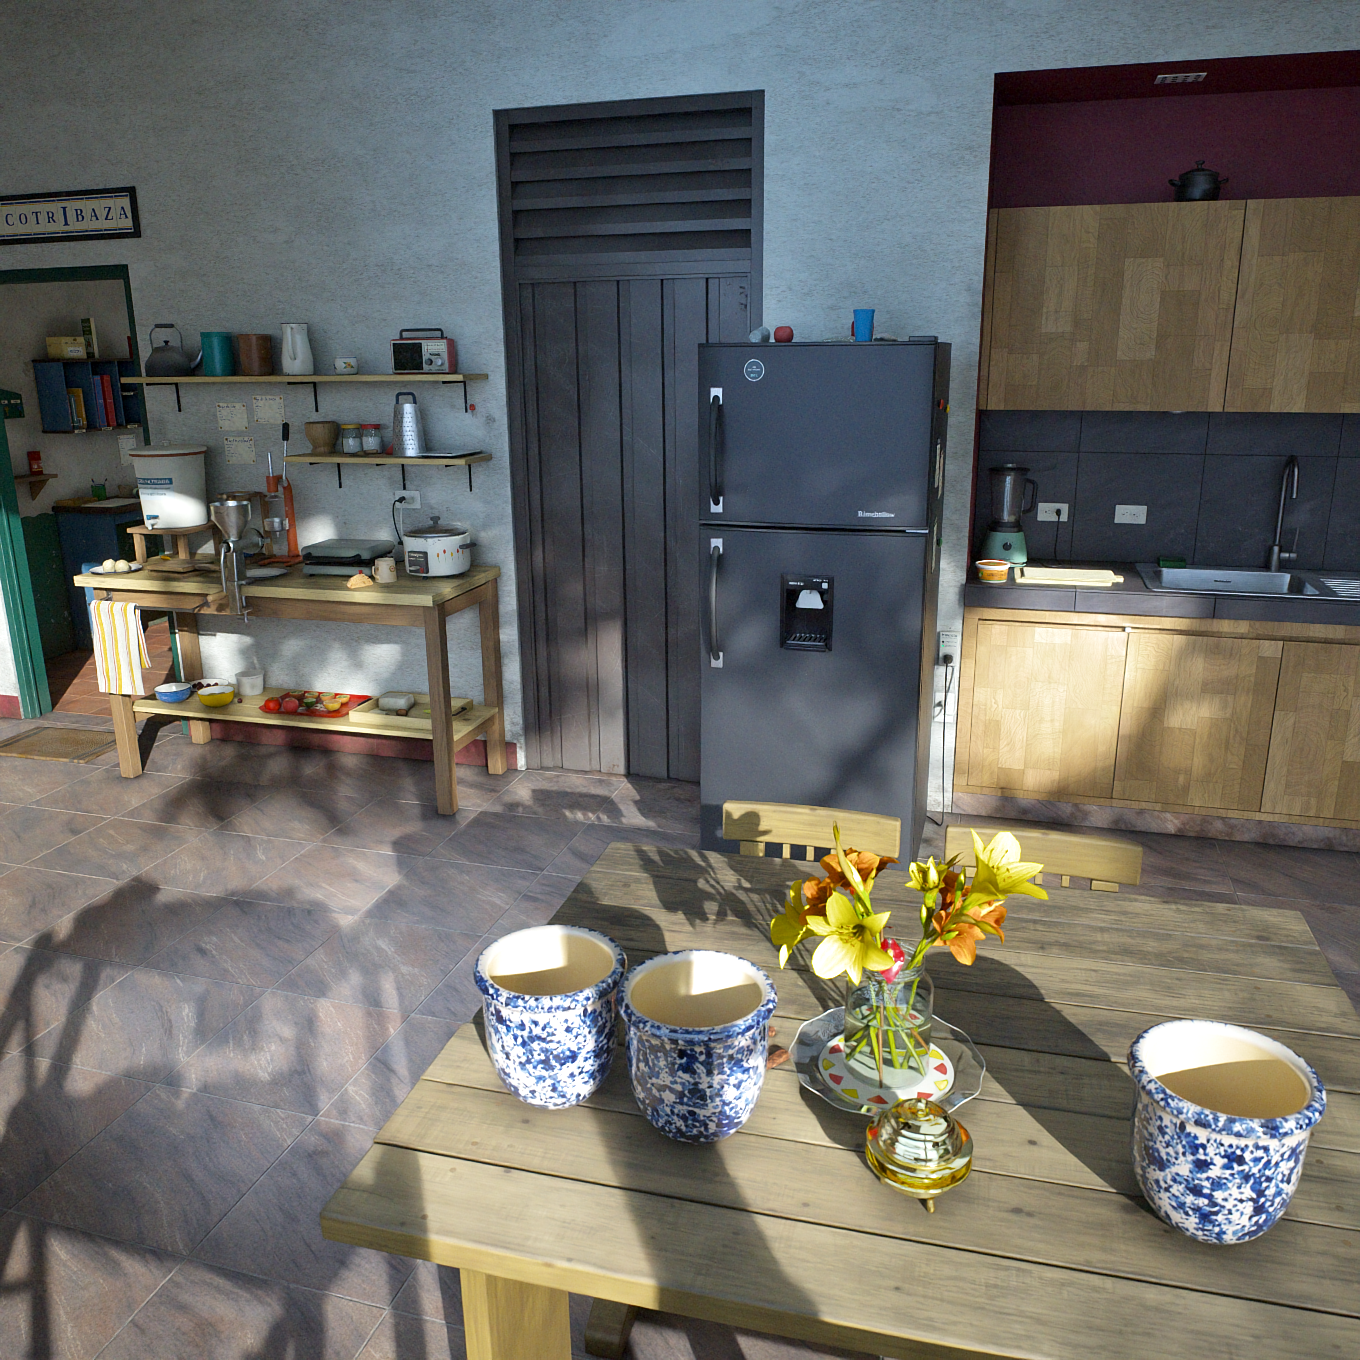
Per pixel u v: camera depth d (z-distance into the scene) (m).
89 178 4.691
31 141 4.723
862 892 1.410
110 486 7.090
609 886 2.084
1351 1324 1.129
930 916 1.456
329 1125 2.622
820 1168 1.363
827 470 3.331
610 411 4.364
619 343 4.293
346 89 4.279
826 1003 1.703
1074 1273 1.200
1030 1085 1.512
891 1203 1.305
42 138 4.704
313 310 4.561
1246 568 4.308
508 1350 1.524
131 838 4.197
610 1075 1.543
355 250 4.442
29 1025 3.021
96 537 6.644
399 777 4.781
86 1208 2.365
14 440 6.378
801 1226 1.272
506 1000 1.385
